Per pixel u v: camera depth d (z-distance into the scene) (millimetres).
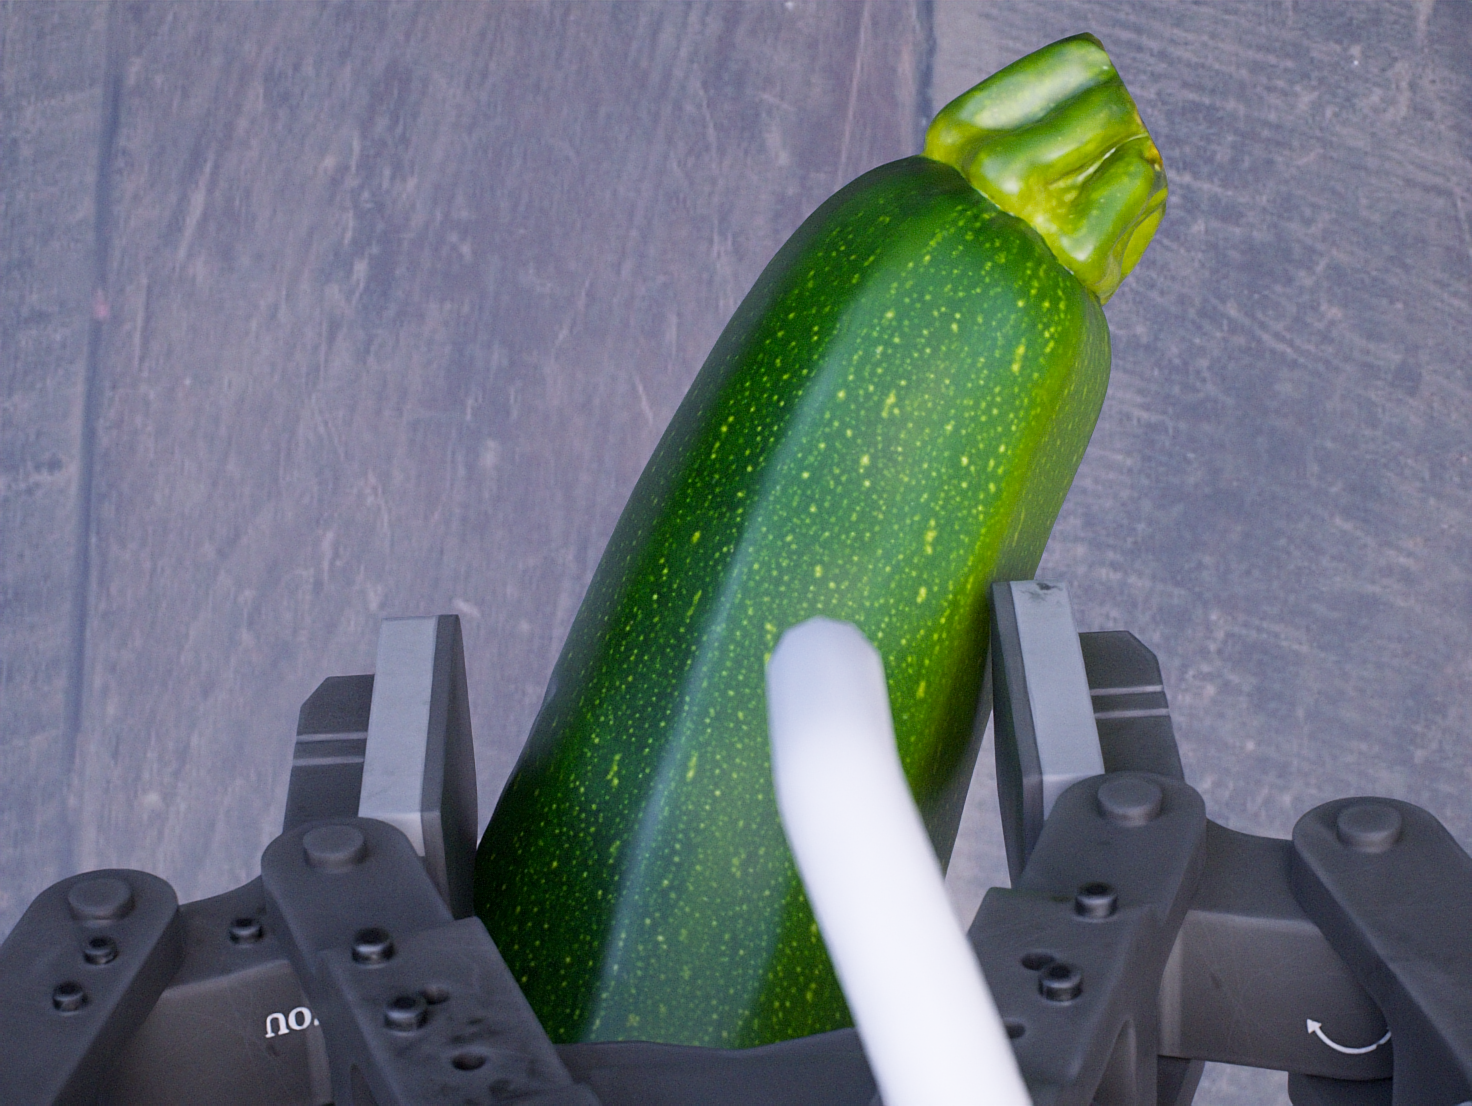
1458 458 622
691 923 346
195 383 622
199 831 604
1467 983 297
